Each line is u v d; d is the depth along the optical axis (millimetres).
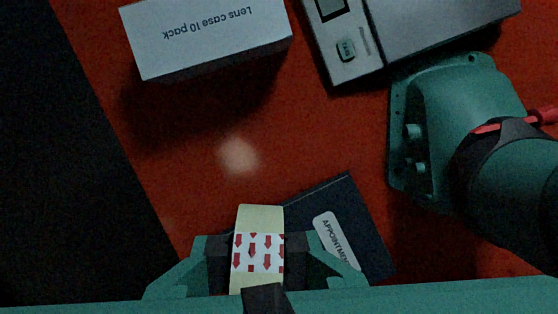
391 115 450
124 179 1372
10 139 1339
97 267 1420
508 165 296
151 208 1391
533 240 248
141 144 456
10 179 1360
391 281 492
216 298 97
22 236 1393
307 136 460
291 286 138
